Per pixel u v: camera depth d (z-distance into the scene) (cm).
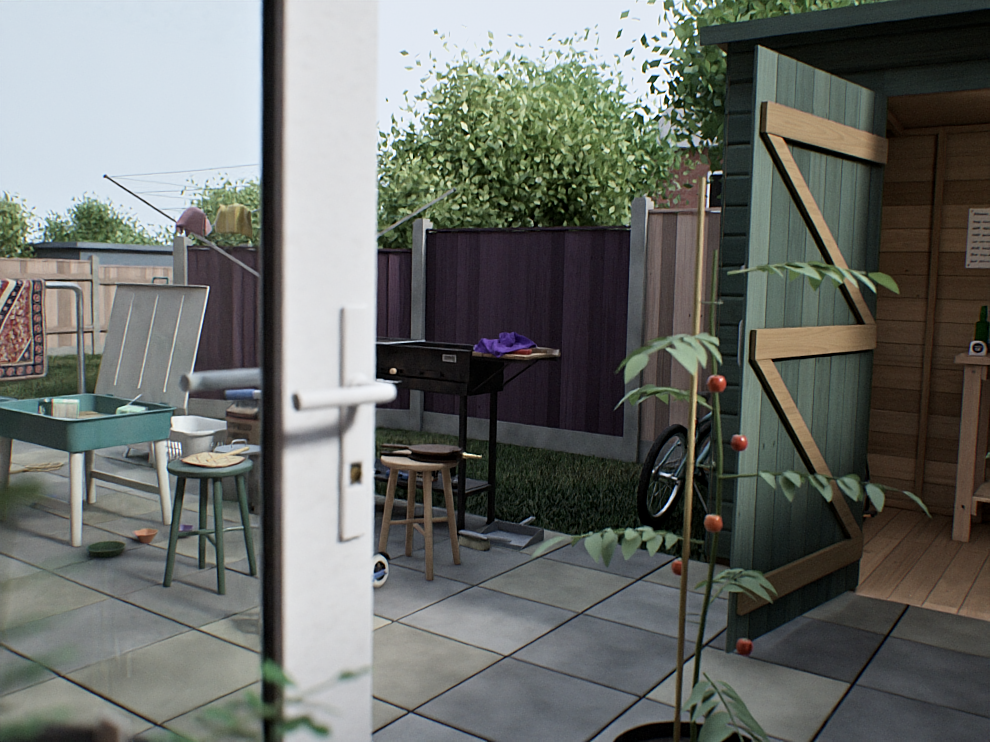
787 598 301.1
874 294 330.2
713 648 289.0
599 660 278.4
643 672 270.2
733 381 366.7
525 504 470.8
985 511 458.0
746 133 357.1
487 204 943.6
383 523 356.6
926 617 319.8
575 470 554.6
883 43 326.1
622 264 585.4
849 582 336.1
